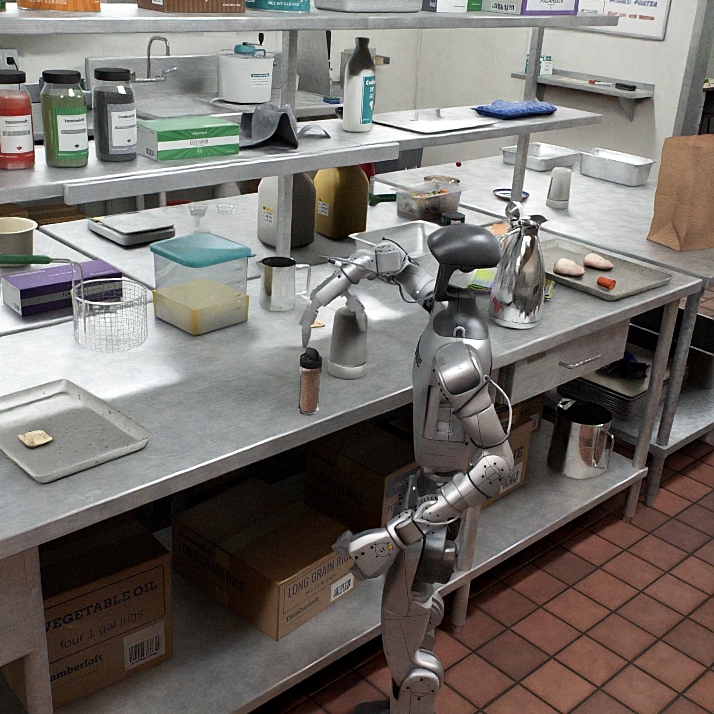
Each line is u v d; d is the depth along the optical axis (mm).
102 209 5571
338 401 1985
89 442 1761
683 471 3631
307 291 2496
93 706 2064
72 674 2040
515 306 2402
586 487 3048
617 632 2737
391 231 2869
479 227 1736
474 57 6568
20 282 2321
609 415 3114
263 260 2452
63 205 4984
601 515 3307
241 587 2324
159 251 2242
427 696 1995
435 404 1784
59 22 1715
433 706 2010
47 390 1923
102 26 1774
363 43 2403
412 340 2318
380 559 1751
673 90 5565
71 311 2354
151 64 5395
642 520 3295
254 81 5342
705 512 3368
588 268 2939
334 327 2068
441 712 2408
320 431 1911
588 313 2571
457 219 3276
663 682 2561
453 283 2732
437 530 1891
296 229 2907
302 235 2933
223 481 2919
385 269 1869
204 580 2426
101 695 2095
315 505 2766
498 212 3510
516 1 2623
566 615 2794
